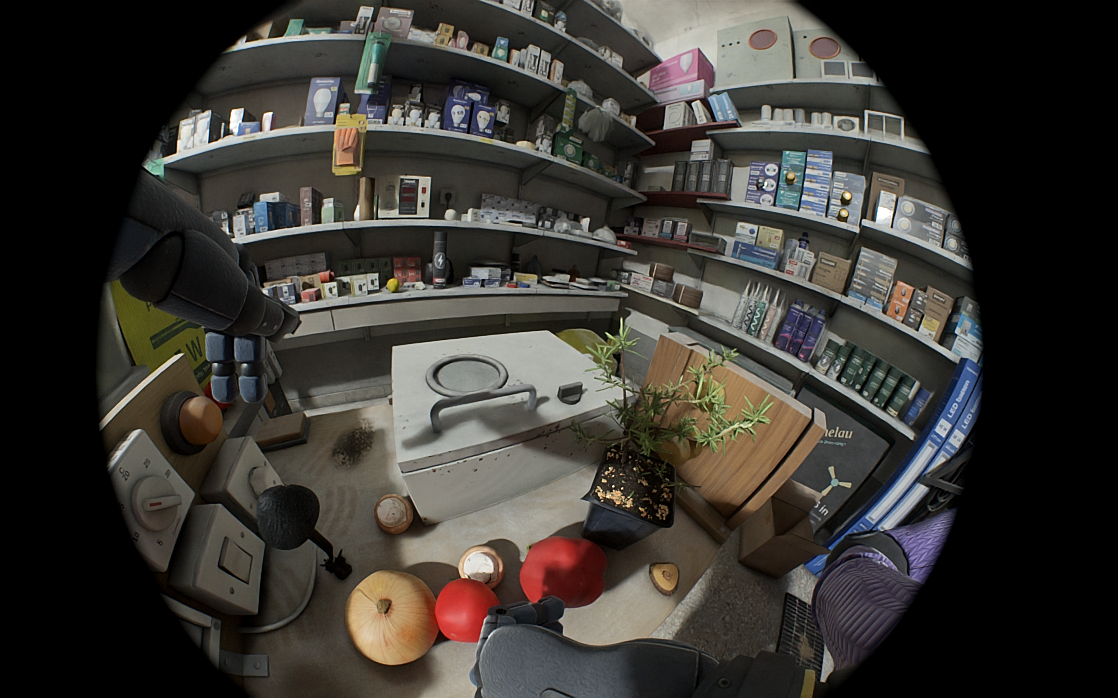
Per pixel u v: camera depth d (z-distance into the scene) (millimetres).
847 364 628
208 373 234
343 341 1234
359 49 373
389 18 305
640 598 185
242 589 69
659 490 213
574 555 177
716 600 579
